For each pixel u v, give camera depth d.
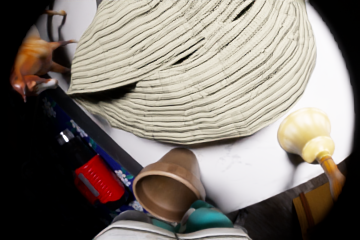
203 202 0.153
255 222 1.686
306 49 0.118
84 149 0.382
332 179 0.128
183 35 0.129
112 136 0.338
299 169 0.247
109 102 0.191
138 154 0.339
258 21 0.107
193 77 0.140
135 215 0.058
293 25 0.109
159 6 0.126
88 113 0.329
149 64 0.145
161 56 0.140
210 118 0.152
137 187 0.239
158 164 0.217
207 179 0.315
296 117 0.205
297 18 0.110
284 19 0.109
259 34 0.111
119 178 0.451
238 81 0.132
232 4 0.107
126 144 0.336
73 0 0.226
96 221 0.677
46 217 1.075
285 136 0.217
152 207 0.256
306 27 0.122
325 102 0.192
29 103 0.436
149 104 0.167
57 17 0.248
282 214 1.522
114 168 0.436
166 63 0.141
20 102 0.424
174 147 0.302
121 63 0.148
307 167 0.241
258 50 0.117
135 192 0.237
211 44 0.125
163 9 0.127
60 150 0.488
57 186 0.640
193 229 0.067
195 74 0.139
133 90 0.166
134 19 0.131
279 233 1.673
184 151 0.275
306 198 1.283
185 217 0.089
